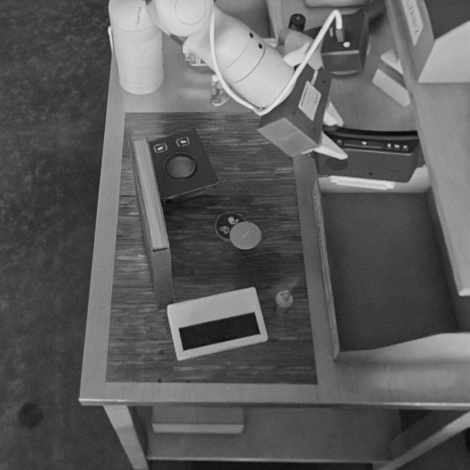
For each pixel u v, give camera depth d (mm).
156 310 999
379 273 1020
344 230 1065
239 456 1444
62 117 2274
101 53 2448
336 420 1481
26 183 2119
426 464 1604
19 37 2510
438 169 660
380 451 1441
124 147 1180
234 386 930
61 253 1969
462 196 641
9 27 2544
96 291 1021
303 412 1494
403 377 930
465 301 941
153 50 1166
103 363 955
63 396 1724
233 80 804
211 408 1418
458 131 687
